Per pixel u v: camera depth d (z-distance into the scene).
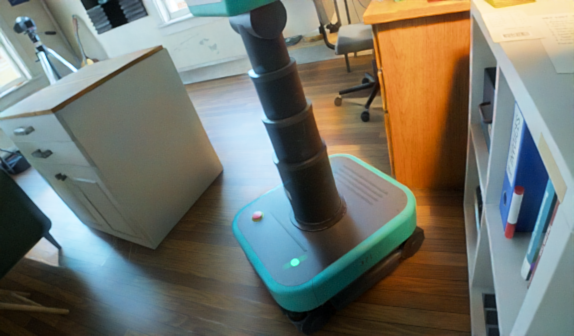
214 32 3.165
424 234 1.157
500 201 0.672
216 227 1.507
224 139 2.223
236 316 1.095
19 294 1.395
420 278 1.023
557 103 0.324
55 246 1.695
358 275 0.929
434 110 1.103
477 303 0.866
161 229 1.524
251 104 2.594
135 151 1.374
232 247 1.375
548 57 0.410
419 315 0.926
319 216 0.980
